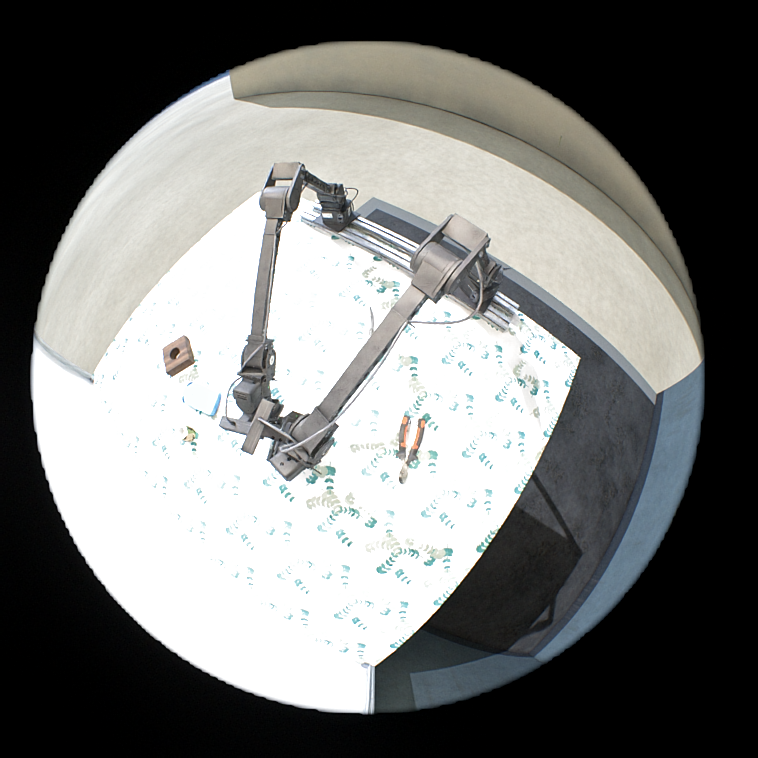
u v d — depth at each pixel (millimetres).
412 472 780
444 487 763
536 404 832
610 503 1457
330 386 866
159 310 986
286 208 577
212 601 505
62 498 275
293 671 396
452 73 2449
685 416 1083
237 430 654
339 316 943
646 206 2052
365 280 989
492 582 1366
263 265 617
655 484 1192
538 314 1955
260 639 473
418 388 859
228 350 913
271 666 376
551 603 1246
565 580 1301
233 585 646
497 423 817
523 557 1406
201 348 920
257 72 3484
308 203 1148
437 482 768
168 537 615
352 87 3701
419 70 2687
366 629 621
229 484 771
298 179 562
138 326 967
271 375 707
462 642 1162
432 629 1240
